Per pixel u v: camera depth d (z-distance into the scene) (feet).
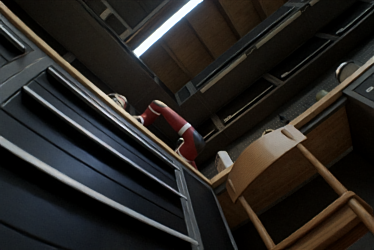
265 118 6.199
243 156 2.994
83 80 2.242
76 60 4.996
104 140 1.917
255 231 4.490
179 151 4.609
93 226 1.197
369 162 3.790
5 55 1.433
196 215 2.467
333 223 1.901
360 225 2.420
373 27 5.291
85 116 1.909
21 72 1.493
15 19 1.762
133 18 6.635
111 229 1.297
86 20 4.731
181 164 3.209
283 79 5.832
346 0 5.762
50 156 1.268
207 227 2.489
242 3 7.768
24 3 4.148
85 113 1.941
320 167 2.249
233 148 6.258
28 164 1.090
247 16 8.086
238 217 4.513
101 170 1.607
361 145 3.696
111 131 2.131
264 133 5.689
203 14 7.713
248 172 2.796
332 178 2.097
